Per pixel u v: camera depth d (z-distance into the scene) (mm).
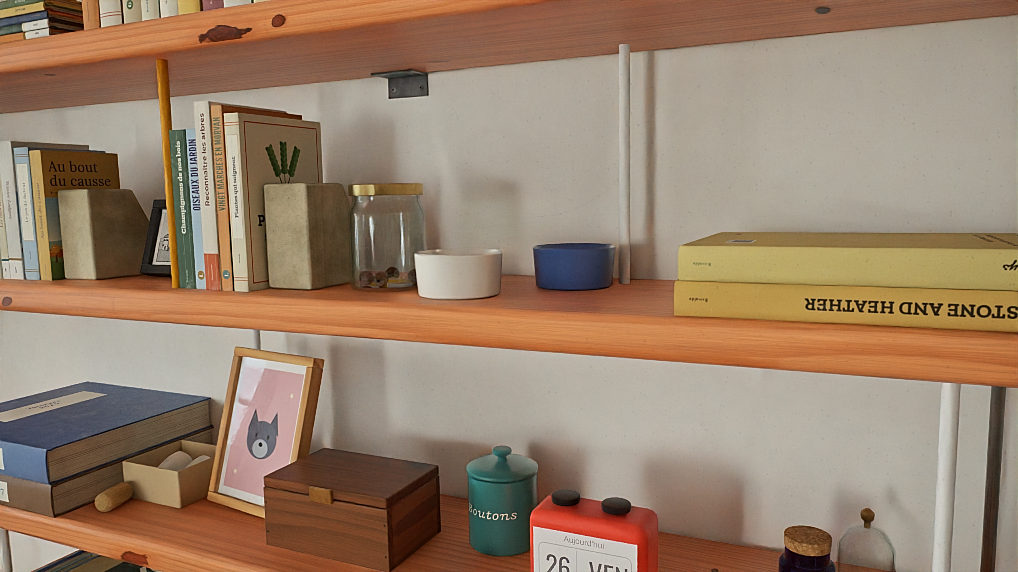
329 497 830
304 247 815
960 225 742
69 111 1261
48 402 1187
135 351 1262
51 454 970
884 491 800
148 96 1136
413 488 850
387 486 836
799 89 789
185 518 962
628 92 806
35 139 1306
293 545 866
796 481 837
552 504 730
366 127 1019
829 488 823
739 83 813
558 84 898
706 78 827
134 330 1257
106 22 849
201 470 1021
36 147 1005
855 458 808
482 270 726
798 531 718
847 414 806
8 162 980
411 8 666
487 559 839
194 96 1141
